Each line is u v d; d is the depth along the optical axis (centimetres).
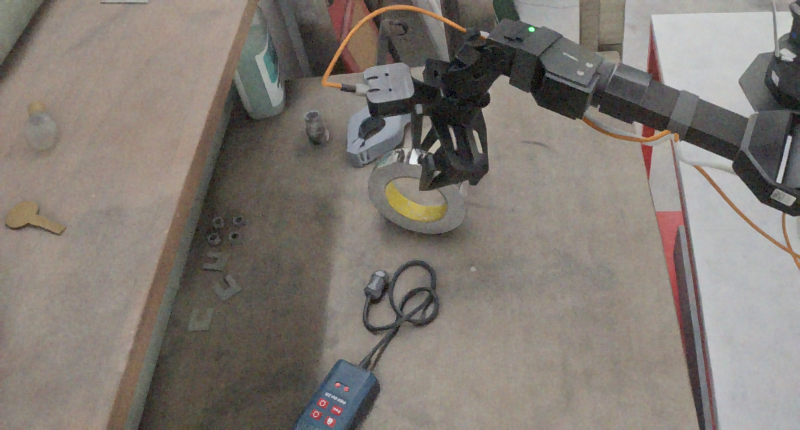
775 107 116.2
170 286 92.8
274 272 94.4
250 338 88.3
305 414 77.8
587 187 95.2
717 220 104.6
